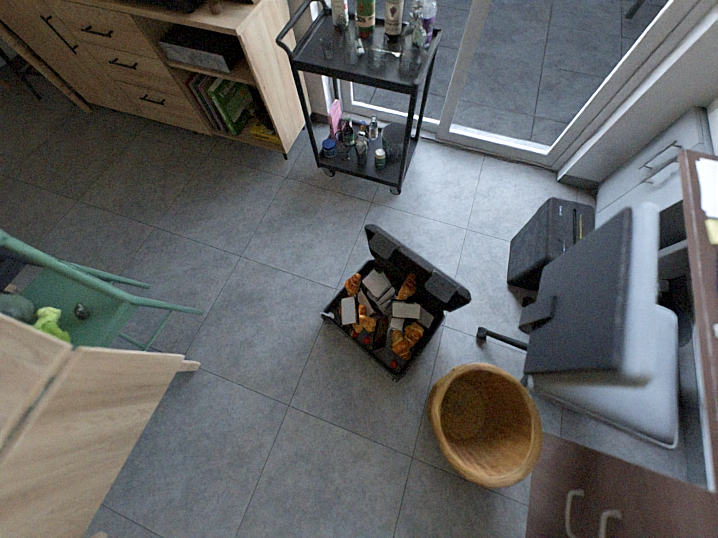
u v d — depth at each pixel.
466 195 1.698
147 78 1.489
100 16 1.227
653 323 0.511
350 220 1.642
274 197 1.717
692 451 1.145
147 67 1.414
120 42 1.324
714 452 0.573
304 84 1.657
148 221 1.663
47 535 0.736
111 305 0.995
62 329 0.964
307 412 1.251
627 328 0.534
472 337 1.367
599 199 1.556
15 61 2.217
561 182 1.722
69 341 0.924
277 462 1.179
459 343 1.357
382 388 1.284
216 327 1.408
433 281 0.964
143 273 1.531
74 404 0.697
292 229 1.624
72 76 1.710
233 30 1.068
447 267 1.514
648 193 1.225
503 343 1.353
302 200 1.704
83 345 0.941
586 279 0.690
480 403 1.228
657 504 0.660
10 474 0.609
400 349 1.278
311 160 1.827
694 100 1.145
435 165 1.793
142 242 1.607
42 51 1.590
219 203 1.706
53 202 1.730
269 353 1.353
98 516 1.118
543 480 1.045
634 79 1.213
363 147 1.491
